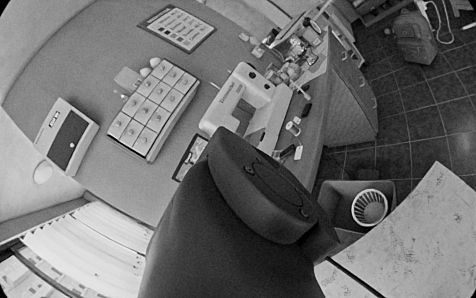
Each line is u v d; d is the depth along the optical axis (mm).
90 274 638
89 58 548
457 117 299
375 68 1025
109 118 610
